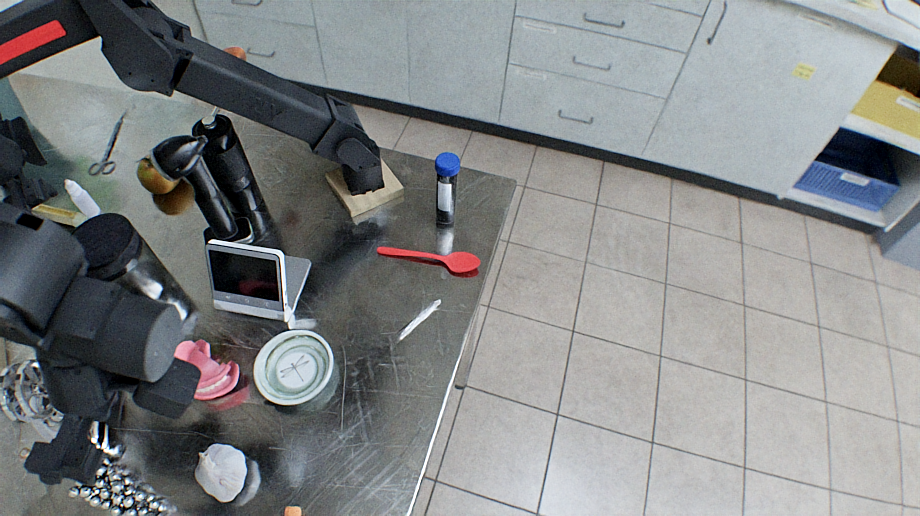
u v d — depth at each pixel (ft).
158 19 1.524
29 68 4.522
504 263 5.844
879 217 5.900
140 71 1.475
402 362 1.992
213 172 2.178
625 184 6.603
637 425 4.781
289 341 1.986
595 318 5.448
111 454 1.751
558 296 5.599
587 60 5.490
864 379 5.034
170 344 1.234
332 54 6.548
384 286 2.193
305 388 1.892
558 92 5.957
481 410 4.851
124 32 1.358
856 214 5.912
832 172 5.725
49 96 2.976
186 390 1.340
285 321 2.087
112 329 1.087
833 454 4.577
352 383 1.939
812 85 4.776
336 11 5.973
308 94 1.997
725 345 5.277
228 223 2.230
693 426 4.773
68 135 2.751
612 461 4.586
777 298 5.626
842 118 4.928
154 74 1.503
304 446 1.799
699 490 4.424
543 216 6.261
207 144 2.026
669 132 5.893
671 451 4.635
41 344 1.002
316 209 2.438
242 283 1.981
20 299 0.886
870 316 5.494
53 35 1.312
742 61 4.870
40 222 0.967
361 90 6.917
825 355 5.207
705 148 5.896
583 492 4.428
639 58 5.260
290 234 2.348
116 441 1.779
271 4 6.154
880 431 4.690
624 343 5.281
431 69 6.266
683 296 5.625
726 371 5.104
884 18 3.954
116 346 1.085
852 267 5.904
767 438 4.692
